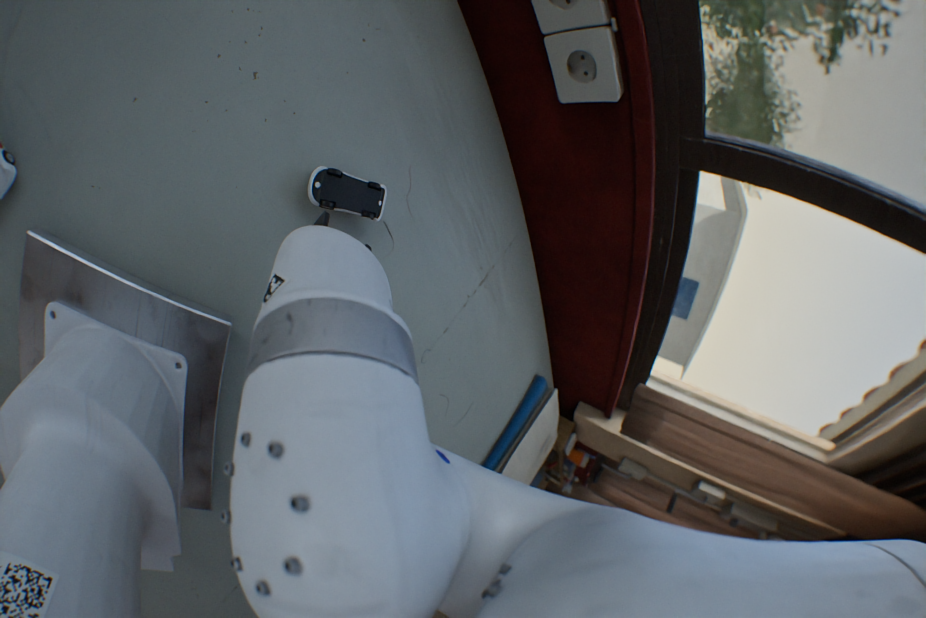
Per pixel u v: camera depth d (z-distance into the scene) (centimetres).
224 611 14.8
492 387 47.9
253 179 15.6
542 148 39.3
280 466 5.1
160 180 10.2
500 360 47.3
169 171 10.6
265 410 6.1
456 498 8.9
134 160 8.2
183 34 7.5
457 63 25.4
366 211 21.9
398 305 28.6
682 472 57.0
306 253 10.7
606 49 19.4
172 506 7.3
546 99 32.7
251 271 17.2
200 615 11.7
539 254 57.2
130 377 7.6
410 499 6.1
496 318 42.9
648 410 51.6
